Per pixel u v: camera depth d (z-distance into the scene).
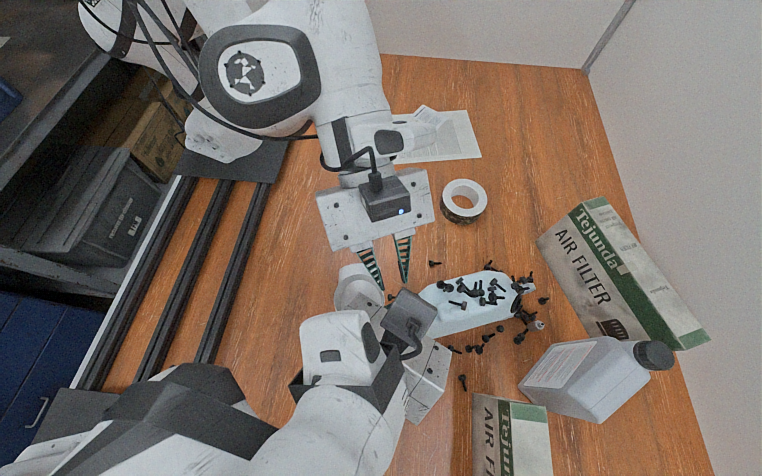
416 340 0.226
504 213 0.797
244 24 0.251
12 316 1.058
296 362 0.624
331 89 0.276
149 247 0.701
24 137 0.903
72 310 1.257
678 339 0.467
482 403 0.534
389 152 0.280
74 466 0.163
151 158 1.507
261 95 0.254
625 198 0.826
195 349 0.632
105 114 1.486
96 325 1.367
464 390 0.603
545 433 0.407
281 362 0.623
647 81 0.792
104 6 0.473
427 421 0.581
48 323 1.173
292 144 0.891
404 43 1.054
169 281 0.696
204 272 0.708
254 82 0.251
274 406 0.588
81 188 1.249
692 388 0.605
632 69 0.849
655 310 0.491
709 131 0.619
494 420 0.471
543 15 0.933
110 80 1.767
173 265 0.714
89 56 1.054
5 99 0.904
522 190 0.832
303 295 0.688
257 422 0.223
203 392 0.208
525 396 0.604
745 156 0.550
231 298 0.669
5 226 1.163
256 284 0.697
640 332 0.529
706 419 0.574
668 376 0.625
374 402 0.212
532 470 0.389
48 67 1.022
